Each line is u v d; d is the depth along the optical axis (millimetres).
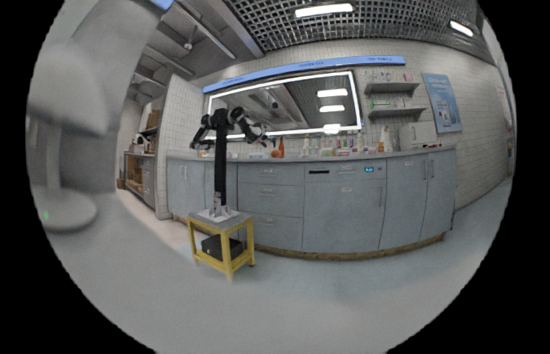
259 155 1608
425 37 1108
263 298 58
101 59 162
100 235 58
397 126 1338
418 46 1258
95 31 114
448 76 1008
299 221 1028
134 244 80
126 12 179
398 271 482
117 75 218
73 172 105
